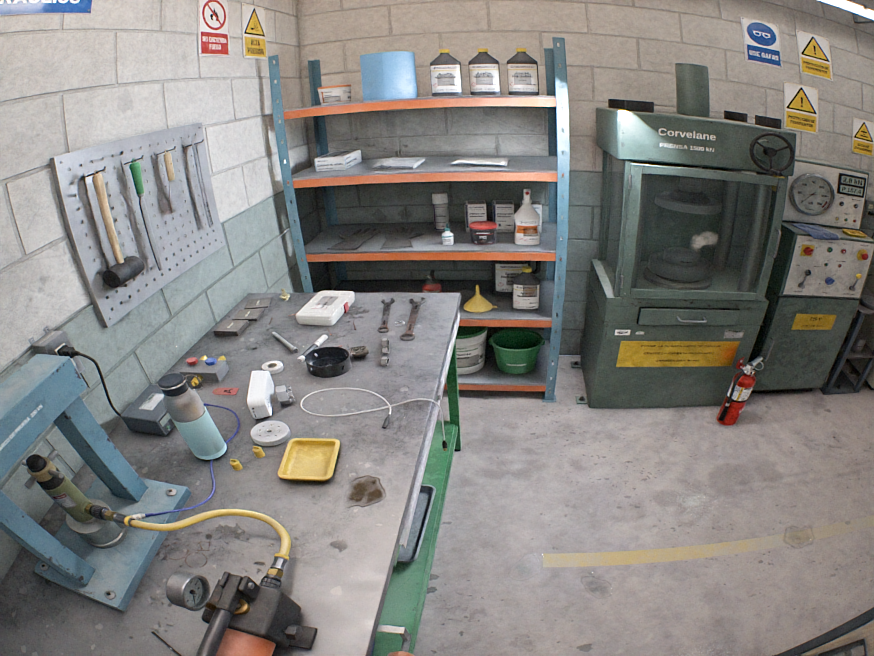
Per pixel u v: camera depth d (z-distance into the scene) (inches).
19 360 29.43
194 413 34.25
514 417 89.12
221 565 26.84
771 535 55.97
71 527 24.62
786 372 83.46
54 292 33.45
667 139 59.92
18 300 29.32
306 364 48.85
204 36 45.79
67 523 24.90
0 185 25.48
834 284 71.22
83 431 26.43
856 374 90.87
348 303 62.40
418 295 65.41
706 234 66.99
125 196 40.49
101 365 39.62
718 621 43.51
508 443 82.61
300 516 31.74
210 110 52.80
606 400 88.31
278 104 64.60
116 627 19.77
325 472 35.94
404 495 33.80
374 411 43.29
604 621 47.38
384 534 30.27
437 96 65.23
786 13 55.61
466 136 82.02
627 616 47.59
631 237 68.76
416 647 45.52
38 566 22.38
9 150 25.22
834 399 83.91
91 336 38.35
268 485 34.64
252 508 32.26
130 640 18.99
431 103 63.35
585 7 64.00
